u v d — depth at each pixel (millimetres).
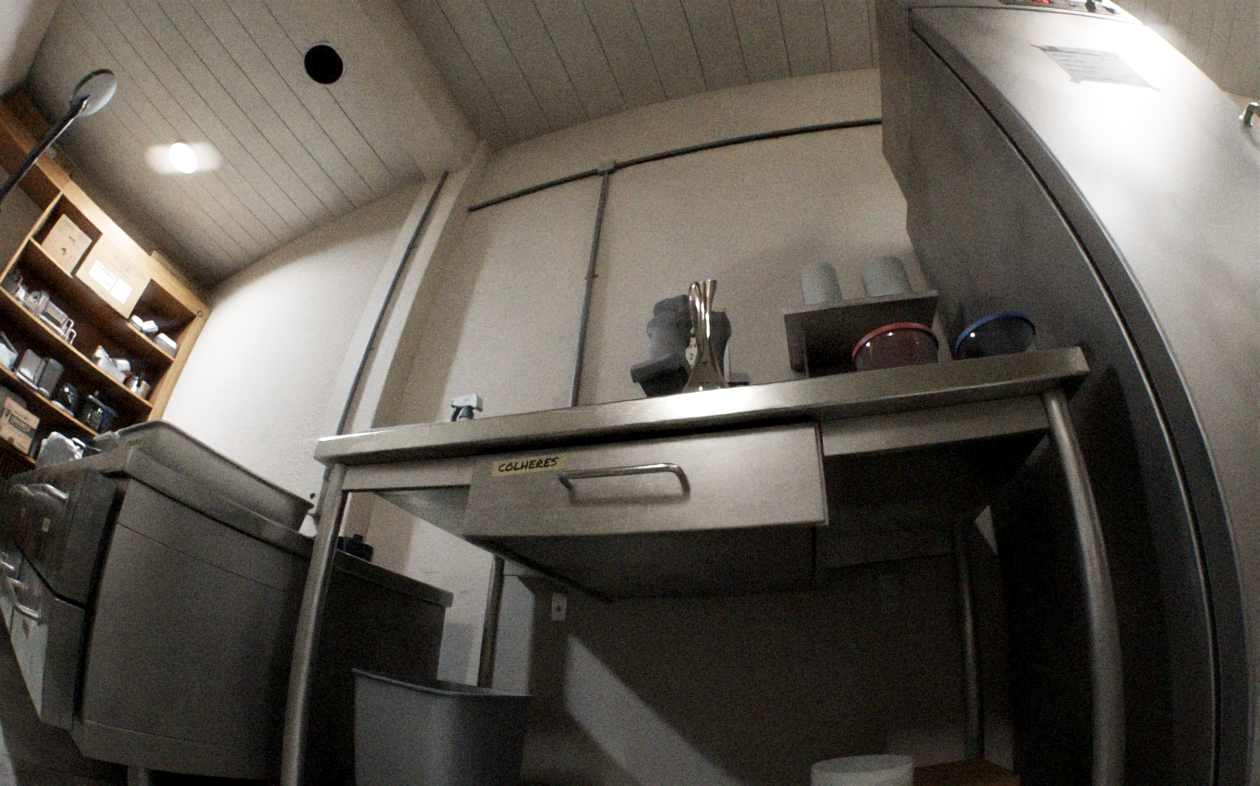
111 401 2464
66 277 1858
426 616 1067
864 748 820
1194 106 437
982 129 672
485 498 655
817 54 1901
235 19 1551
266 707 618
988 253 788
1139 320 379
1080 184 452
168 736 429
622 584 901
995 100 593
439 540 1379
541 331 1652
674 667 1029
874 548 967
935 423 526
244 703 581
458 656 1186
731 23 1822
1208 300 326
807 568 747
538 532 607
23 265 1655
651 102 2213
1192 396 302
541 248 1879
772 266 1486
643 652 1066
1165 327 340
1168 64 501
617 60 2021
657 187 1851
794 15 1750
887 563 993
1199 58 1137
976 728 708
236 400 2216
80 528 396
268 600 686
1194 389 303
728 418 581
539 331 1655
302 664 622
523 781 979
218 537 618
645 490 591
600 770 952
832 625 970
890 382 532
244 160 2342
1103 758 284
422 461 738
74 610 357
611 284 1657
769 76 2036
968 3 750
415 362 1795
